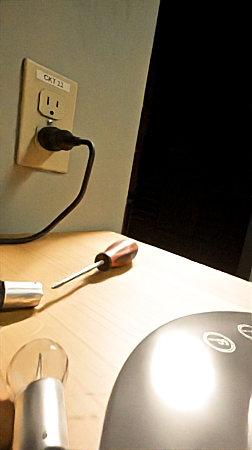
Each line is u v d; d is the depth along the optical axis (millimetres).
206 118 1626
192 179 1727
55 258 275
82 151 391
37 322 162
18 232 349
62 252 298
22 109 312
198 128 1670
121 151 448
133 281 250
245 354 102
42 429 82
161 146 1849
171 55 1783
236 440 68
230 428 71
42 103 324
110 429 64
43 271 237
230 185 1571
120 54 401
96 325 169
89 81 373
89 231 424
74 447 96
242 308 234
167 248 1819
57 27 326
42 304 183
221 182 1600
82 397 115
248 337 114
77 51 351
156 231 1893
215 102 1619
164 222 1836
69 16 334
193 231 1717
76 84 353
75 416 106
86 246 337
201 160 1662
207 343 104
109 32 379
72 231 404
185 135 1745
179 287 256
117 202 470
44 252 288
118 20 386
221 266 1598
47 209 371
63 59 339
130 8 396
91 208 429
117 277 252
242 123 1494
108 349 148
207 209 1645
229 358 98
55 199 377
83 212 419
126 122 441
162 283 258
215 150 1594
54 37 326
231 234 1545
